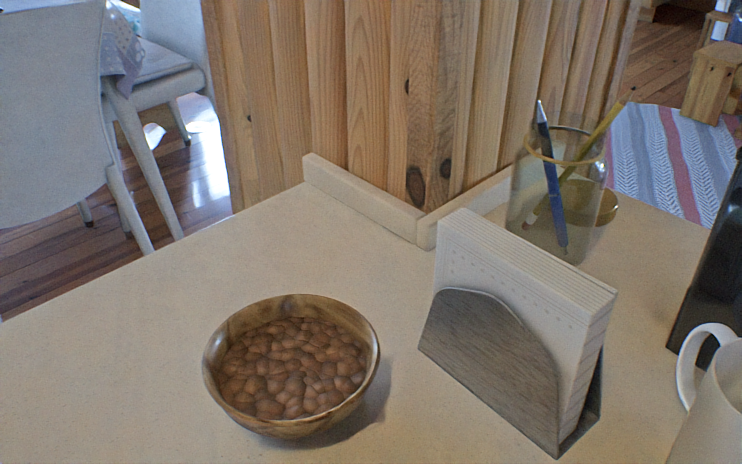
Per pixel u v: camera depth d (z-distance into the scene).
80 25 1.365
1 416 0.426
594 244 0.597
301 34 0.612
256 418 0.373
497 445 0.415
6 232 2.109
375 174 0.619
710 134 2.787
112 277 0.545
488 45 0.545
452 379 0.460
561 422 0.395
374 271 0.558
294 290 0.536
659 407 0.443
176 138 2.669
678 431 0.427
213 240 0.590
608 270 0.566
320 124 0.648
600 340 0.371
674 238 0.607
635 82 3.262
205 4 0.699
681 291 0.544
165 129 2.701
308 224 0.614
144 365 0.465
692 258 0.582
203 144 2.631
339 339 0.445
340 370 0.423
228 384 0.412
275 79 0.681
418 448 0.412
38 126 1.446
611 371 0.469
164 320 0.503
